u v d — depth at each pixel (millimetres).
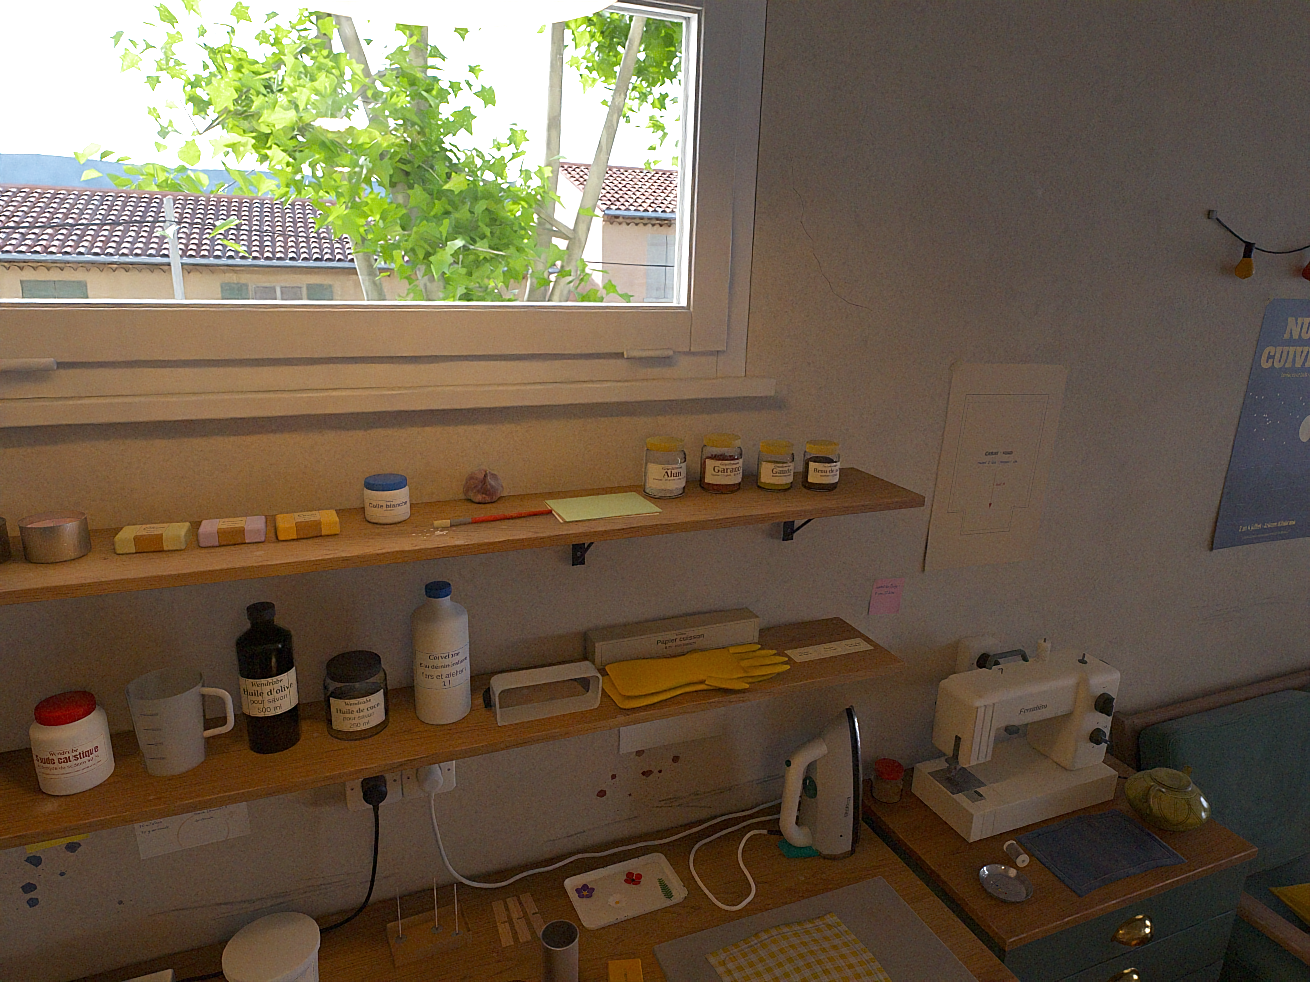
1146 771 1693
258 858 1322
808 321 1450
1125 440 1840
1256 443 2020
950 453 1654
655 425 1390
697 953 1311
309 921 1250
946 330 1571
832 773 1510
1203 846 1609
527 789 1481
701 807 1648
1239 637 2211
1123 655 2040
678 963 1291
